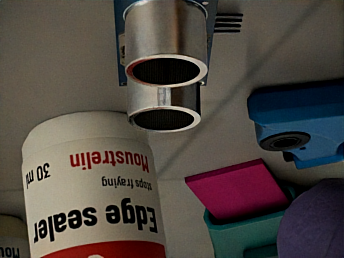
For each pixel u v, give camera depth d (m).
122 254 0.237
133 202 0.244
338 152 0.283
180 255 0.413
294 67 0.244
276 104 0.250
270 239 0.350
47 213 0.243
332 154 0.283
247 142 0.291
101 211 0.239
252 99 0.251
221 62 0.235
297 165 0.287
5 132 0.256
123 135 0.250
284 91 0.251
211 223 0.334
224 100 0.258
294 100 0.250
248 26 0.219
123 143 0.248
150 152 0.257
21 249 0.321
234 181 0.314
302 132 0.263
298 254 0.114
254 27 0.220
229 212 0.333
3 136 0.259
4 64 0.218
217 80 0.245
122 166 0.246
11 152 0.270
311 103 0.250
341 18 0.222
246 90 0.253
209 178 0.312
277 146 0.270
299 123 0.253
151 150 0.259
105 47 0.218
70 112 0.250
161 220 0.252
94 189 0.241
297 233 0.114
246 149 0.297
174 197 0.333
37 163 0.248
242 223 0.330
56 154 0.245
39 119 0.251
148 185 0.250
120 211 0.241
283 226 0.117
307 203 0.116
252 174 0.311
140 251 0.239
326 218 0.112
